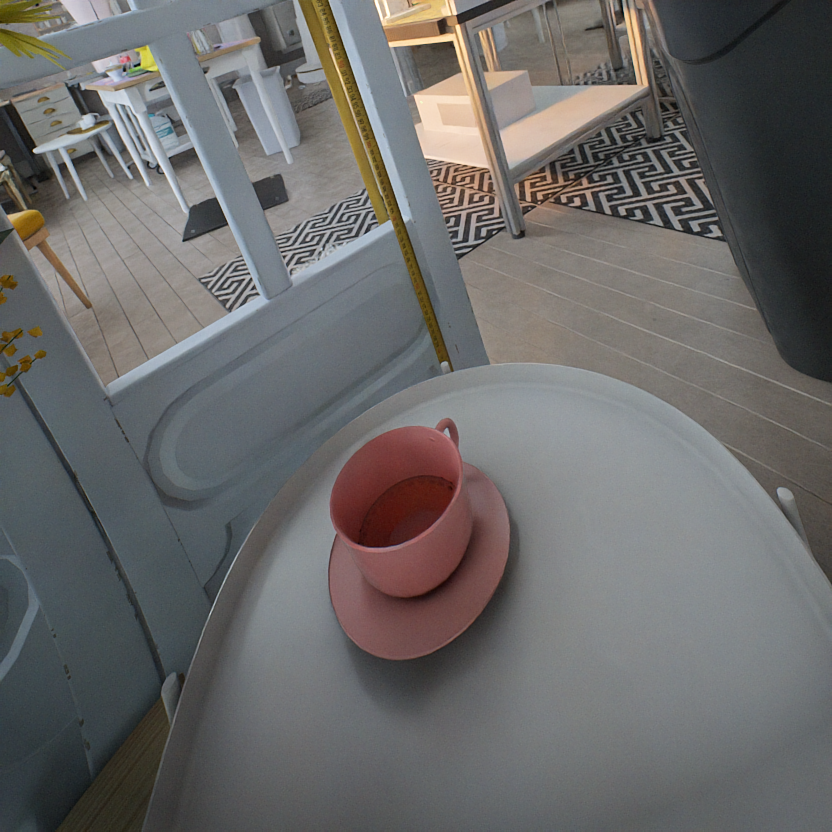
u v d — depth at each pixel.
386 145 0.699
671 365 1.241
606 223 1.839
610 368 1.281
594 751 0.376
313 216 2.620
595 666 0.400
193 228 2.934
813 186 0.949
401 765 0.395
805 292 1.031
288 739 0.424
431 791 0.384
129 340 2.069
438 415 0.625
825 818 0.356
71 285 2.391
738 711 0.378
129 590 0.599
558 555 0.459
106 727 0.600
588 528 0.471
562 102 2.316
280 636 0.473
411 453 0.517
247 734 0.436
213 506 0.625
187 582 0.619
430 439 0.504
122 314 2.285
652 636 0.405
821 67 0.872
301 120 4.672
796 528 0.435
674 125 2.369
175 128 6.155
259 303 0.639
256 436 0.644
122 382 0.576
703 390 1.164
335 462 0.607
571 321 1.458
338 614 0.450
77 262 3.031
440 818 0.378
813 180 0.945
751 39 0.874
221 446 0.624
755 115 0.919
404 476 0.521
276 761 0.420
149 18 0.546
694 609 0.412
